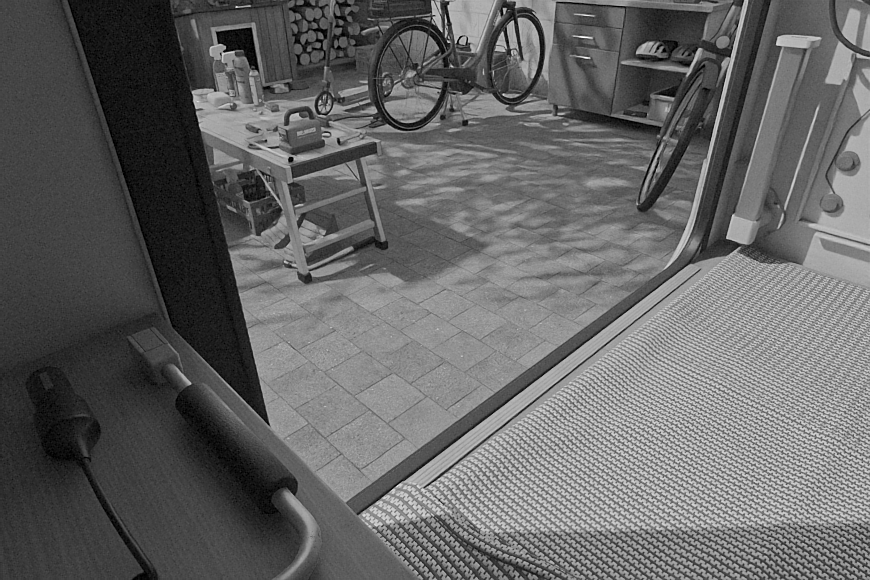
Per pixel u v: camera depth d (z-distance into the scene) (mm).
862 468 738
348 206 3026
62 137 343
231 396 344
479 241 2658
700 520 675
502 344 1990
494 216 2890
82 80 340
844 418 810
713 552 636
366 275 2411
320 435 1641
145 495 284
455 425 816
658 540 654
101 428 323
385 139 4009
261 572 248
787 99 1018
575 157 3624
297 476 292
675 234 2685
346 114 4591
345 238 2706
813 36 1036
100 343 391
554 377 904
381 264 2488
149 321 413
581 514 685
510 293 2270
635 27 3833
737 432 793
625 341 952
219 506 277
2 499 283
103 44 336
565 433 783
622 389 865
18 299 359
